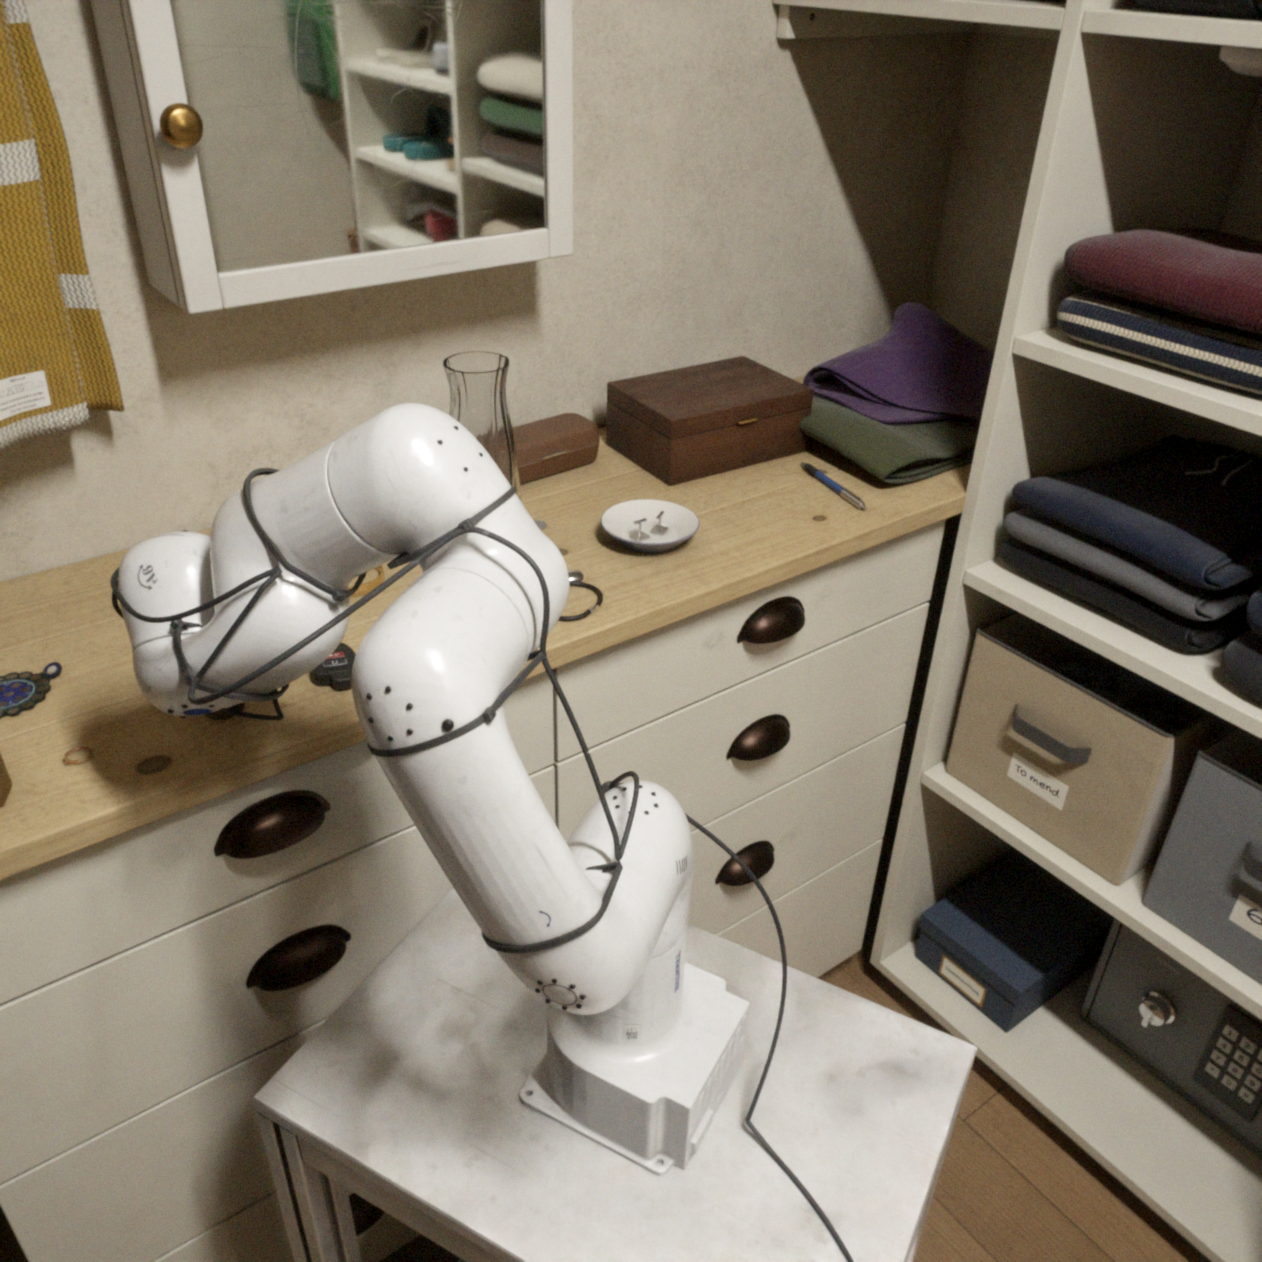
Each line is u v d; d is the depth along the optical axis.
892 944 1.782
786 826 1.493
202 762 0.889
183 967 0.977
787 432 1.416
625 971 0.640
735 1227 0.773
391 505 0.620
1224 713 1.171
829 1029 0.914
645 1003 0.775
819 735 1.440
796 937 1.656
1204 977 1.292
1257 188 1.349
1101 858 1.394
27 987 0.890
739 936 1.550
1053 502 1.305
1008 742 1.461
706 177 1.428
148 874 0.911
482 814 0.583
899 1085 0.871
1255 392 1.079
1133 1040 1.627
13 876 0.839
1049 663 1.623
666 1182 0.799
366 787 1.012
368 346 1.252
